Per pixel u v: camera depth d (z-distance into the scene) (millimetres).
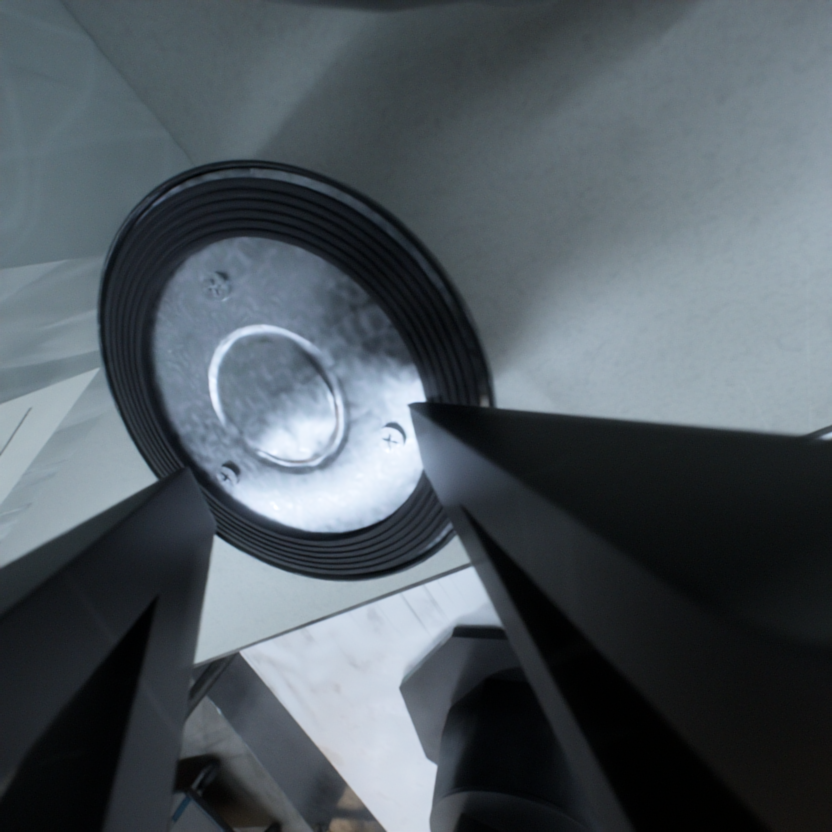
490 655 339
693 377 119
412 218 125
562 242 116
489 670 346
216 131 131
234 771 2361
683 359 118
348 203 75
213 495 110
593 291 118
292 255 82
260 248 83
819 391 111
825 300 104
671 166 103
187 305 93
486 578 56
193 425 106
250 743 1565
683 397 121
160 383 104
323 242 77
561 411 133
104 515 55
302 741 1455
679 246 108
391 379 85
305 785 1564
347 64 115
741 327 111
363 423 91
